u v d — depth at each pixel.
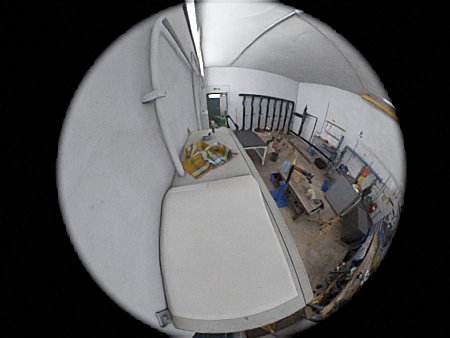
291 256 0.124
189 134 0.548
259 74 3.103
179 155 0.363
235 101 3.889
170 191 0.217
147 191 0.146
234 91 3.566
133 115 0.105
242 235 0.161
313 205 1.386
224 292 0.084
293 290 0.069
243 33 0.627
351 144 1.903
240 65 2.553
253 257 0.132
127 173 0.100
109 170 0.065
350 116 1.590
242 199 0.209
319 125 3.254
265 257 0.130
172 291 0.070
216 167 0.313
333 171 2.585
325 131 2.971
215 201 0.201
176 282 0.086
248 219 0.183
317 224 1.529
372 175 1.092
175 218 0.169
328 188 1.994
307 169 2.911
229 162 0.332
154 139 0.186
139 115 0.122
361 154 1.525
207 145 0.401
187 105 0.522
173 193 0.209
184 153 0.383
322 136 3.260
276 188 2.373
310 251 1.149
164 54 0.128
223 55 1.651
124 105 0.077
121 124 0.081
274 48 0.996
